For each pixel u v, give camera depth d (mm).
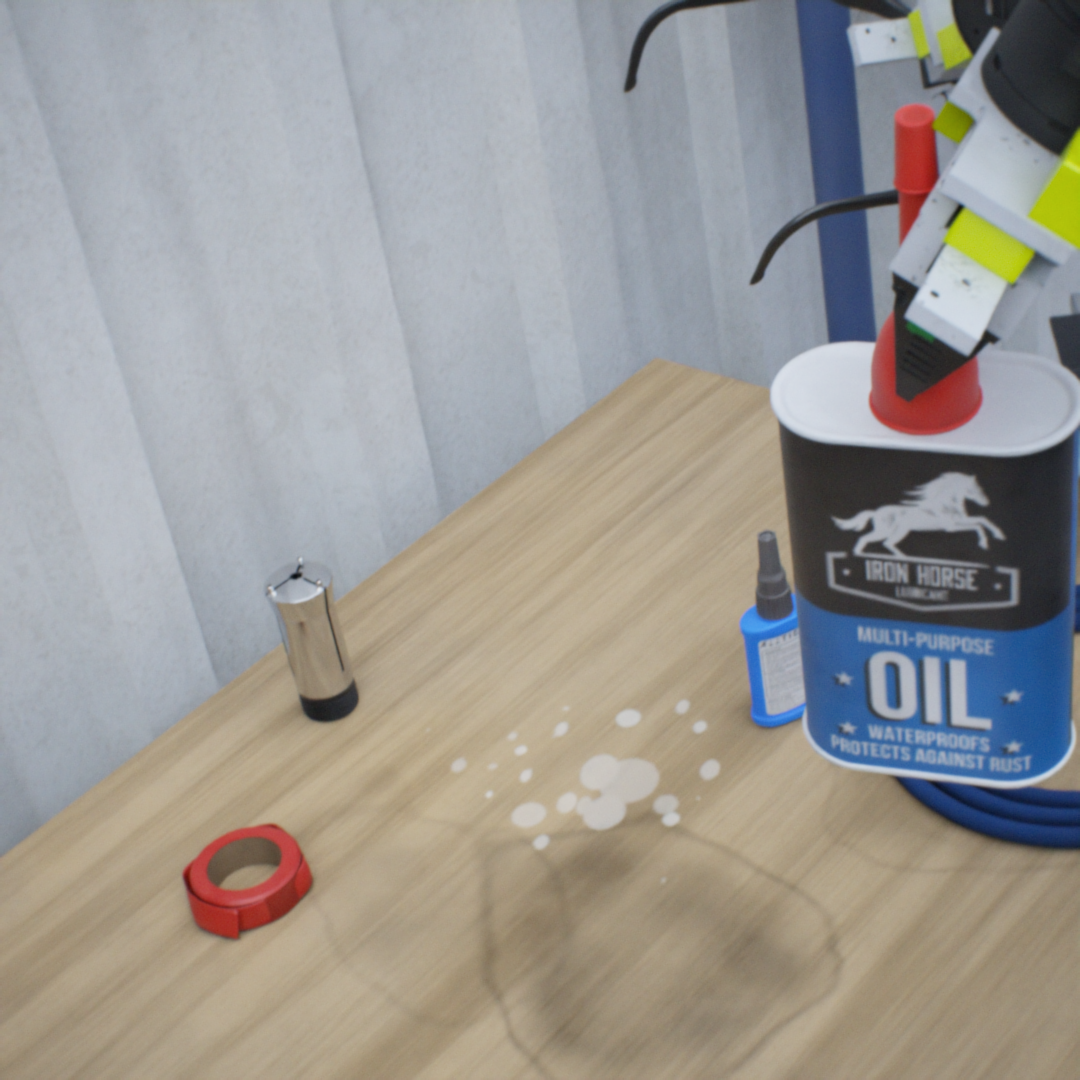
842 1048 909
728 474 1289
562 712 1127
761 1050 915
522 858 1039
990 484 690
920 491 701
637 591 1205
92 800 1129
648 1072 915
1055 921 948
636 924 990
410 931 1010
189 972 1011
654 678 1138
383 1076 938
